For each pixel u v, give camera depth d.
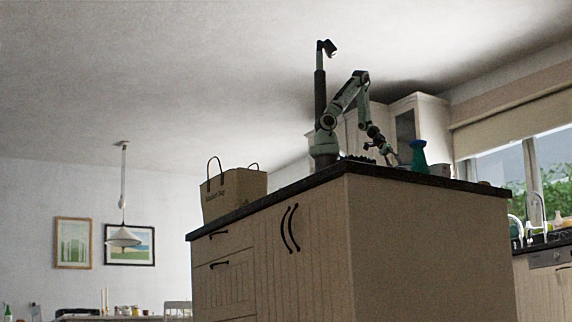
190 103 5.387
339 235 2.130
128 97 5.043
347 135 5.781
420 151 2.388
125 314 6.047
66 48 3.992
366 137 5.573
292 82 5.231
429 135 5.455
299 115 6.007
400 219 2.248
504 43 4.804
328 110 2.590
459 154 5.554
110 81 4.674
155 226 7.113
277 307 2.403
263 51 4.598
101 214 6.660
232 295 2.671
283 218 2.329
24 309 5.923
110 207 6.743
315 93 2.710
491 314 2.510
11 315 5.735
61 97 4.778
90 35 3.893
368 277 2.119
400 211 2.253
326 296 2.175
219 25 4.106
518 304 4.340
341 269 2.118
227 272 2.709
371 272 2.130
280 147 6.887
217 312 2.775
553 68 4.860
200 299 2.909
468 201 2.503
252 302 2.543
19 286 5.910
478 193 2.543
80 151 6.140
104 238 6.654
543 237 4.912
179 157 6.811
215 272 2.798
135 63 4.452
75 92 4.741
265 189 2.948
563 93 4.780
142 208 7.020
